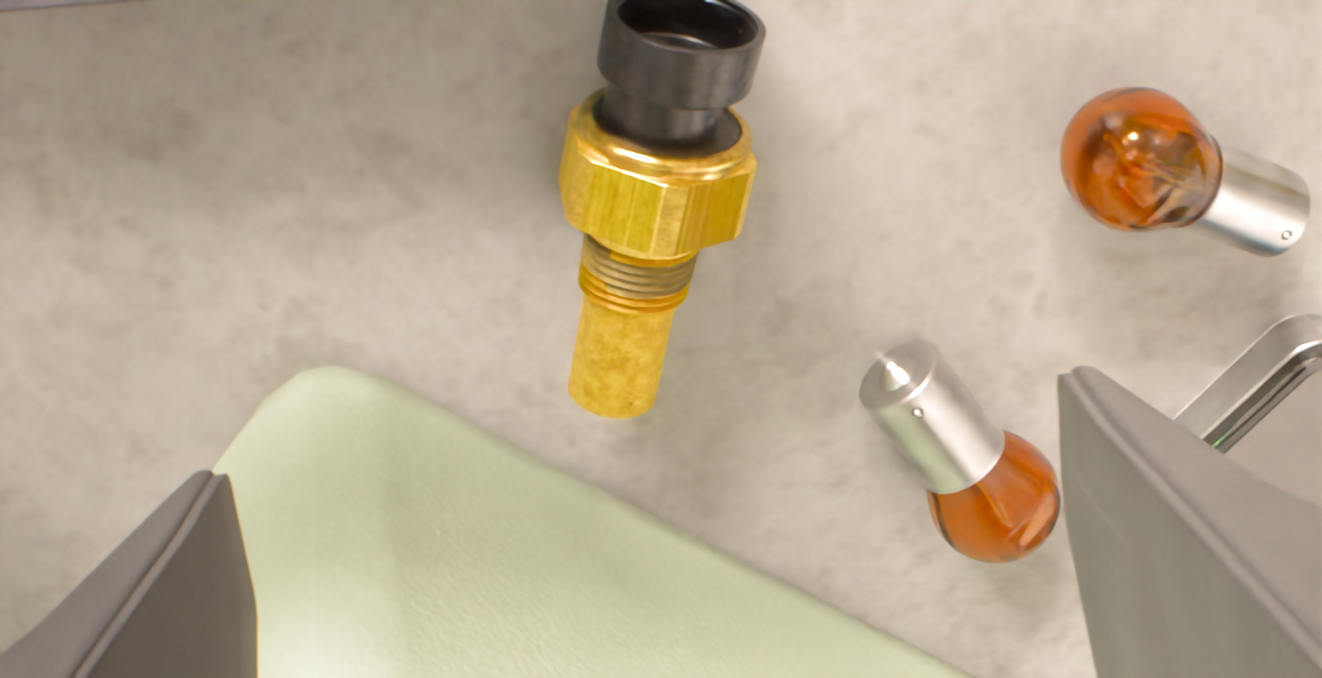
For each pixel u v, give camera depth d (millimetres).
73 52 221
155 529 114
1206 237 305
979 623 356
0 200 232
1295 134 295
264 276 257
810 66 261
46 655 96
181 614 111
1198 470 112
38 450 263
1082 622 364
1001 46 268
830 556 332
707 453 307
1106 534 124
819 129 269
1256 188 281
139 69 227
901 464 321
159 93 231
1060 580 354
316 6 230
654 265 251
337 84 239
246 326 261
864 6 257
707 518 317
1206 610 105
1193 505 108
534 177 260
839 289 291
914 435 296
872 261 289
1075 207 293
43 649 97
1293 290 319
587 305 260
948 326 303
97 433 265
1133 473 116
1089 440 126
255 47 231
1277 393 316
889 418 294
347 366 272
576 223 243
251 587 129
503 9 240
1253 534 103
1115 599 124
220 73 232
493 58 245
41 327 249
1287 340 317
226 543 124
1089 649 371
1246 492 109
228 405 270
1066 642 367
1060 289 304
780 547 327
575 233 269
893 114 271
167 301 254
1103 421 123
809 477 317
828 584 336
